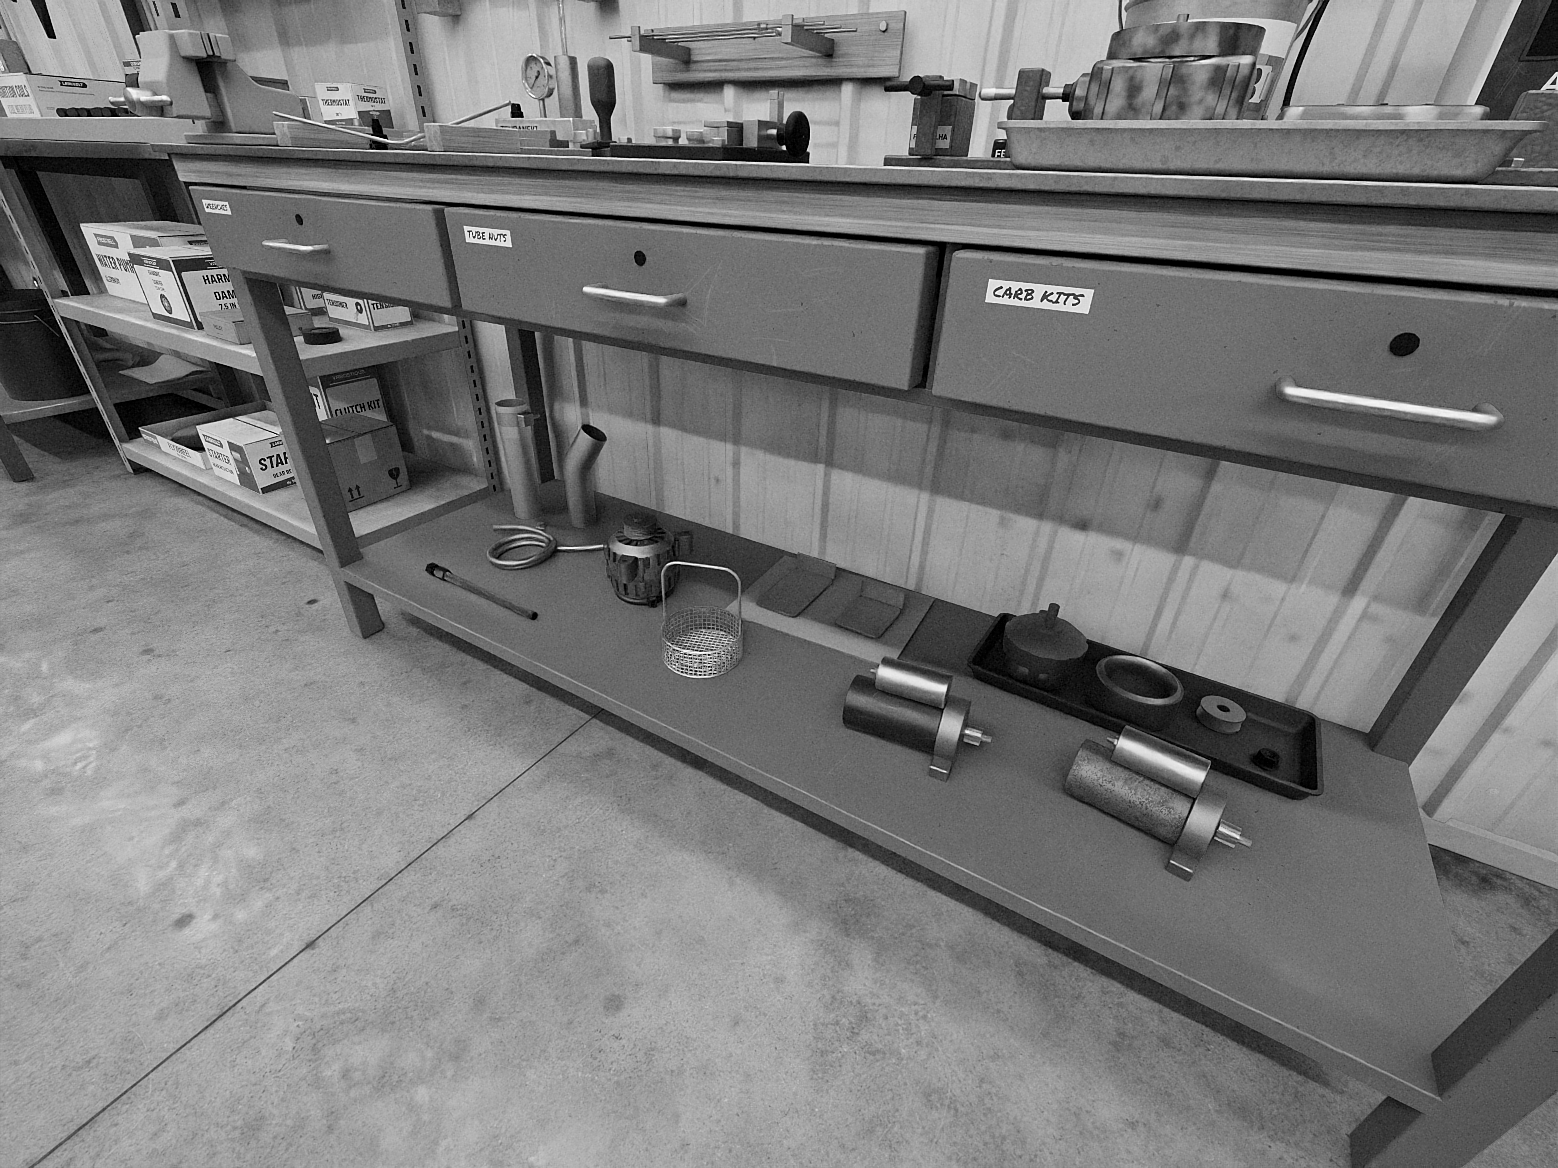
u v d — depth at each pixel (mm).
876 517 1438
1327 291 427
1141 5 730
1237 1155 761
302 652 1475
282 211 951
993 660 1223
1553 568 924
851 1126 774
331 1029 843
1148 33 533
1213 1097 809
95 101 1696
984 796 956
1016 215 510
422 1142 750
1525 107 499
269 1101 778
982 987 910
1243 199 427
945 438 1285
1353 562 1038
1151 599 1216
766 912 993
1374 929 802
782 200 597
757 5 1142
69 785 1152
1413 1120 682
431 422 2121
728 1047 839
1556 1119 800
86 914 960
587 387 1712
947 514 1351
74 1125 753
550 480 1852
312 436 1308
